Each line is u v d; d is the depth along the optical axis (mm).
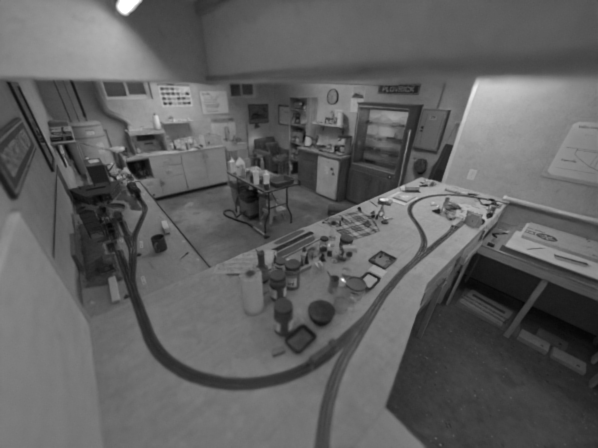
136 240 1709
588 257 1856
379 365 961
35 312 651
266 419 799
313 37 597
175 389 875
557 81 1976
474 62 371
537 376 1954
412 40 439
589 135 1933
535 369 2003
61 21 747
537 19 323
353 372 936
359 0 488
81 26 777
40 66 755
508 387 1878
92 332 1072
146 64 916
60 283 948
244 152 5671
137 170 4544
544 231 2178
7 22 686
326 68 576
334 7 532
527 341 2182
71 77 806
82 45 794
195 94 5063
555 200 2199
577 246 1972
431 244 1717
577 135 1980
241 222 4126
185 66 998
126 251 1601
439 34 407
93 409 770
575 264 1812
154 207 2191
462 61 382
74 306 1005
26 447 421
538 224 2292
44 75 767
